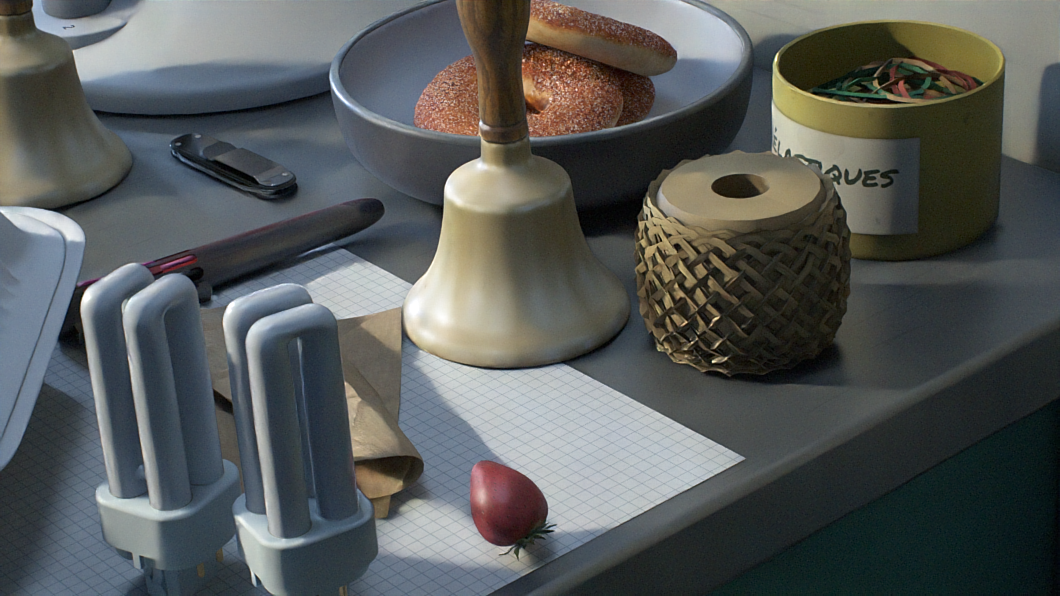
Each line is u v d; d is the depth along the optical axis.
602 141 0.889
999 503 0.900
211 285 0.884
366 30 0.996
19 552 0.739
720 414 0.787
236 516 0.682
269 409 0.649
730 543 0.753
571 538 0.727
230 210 0.949
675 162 0.910
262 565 0.674
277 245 0.894
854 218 0.869
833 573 0.846
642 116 0.965
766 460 0.760
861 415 0.781
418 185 0.915
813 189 0.800
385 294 0.877
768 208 0.789
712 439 0.773
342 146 0.998
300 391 0.670
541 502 0.713
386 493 0.751
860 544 0.851
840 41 0.918
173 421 0.675
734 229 0.783
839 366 0.810
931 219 0.868
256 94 1.033
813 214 0.786
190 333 0.674
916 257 0.875
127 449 0.686
